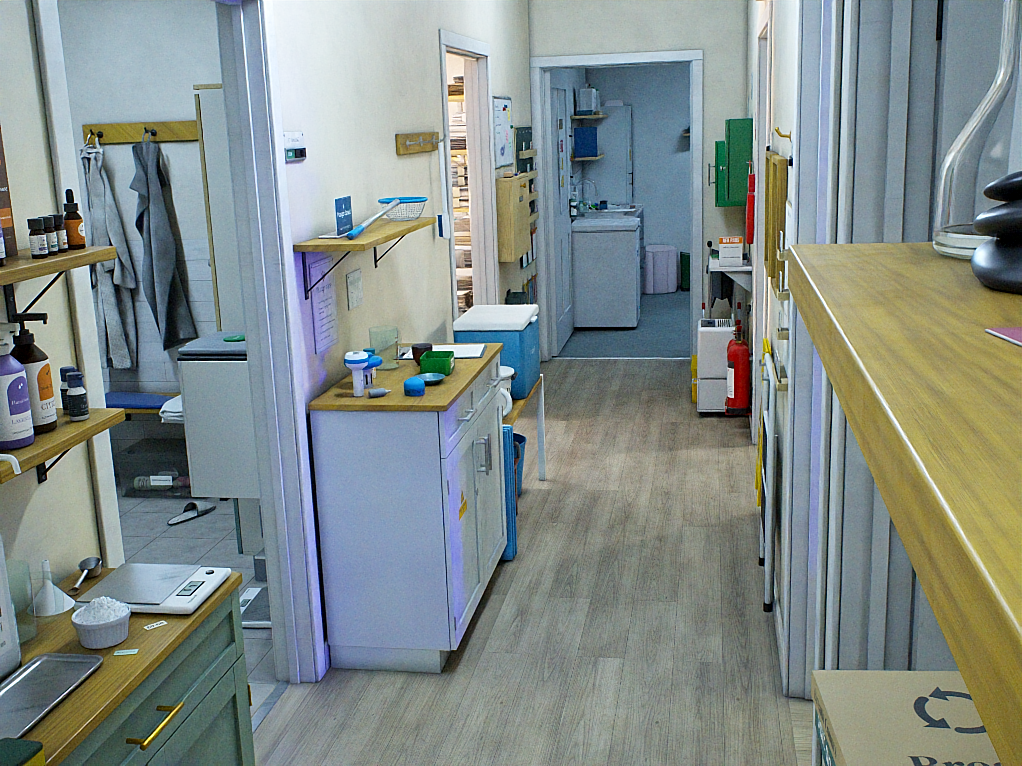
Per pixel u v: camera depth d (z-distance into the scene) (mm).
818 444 3131
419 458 3399
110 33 5201
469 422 3709
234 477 3737
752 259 6347
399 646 3557
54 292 2119
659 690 3400
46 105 2083
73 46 5245
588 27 7542
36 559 2066
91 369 2221
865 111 1817
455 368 3826
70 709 1639
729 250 6387
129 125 5268
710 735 3144
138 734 1771
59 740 1556
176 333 5452
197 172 5283
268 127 3142
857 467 1952
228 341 3787
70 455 2174
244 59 3097
